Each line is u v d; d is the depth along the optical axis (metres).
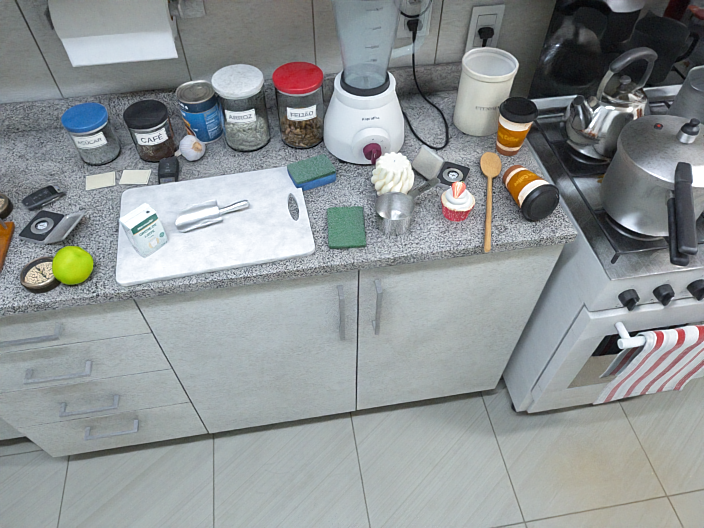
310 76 1.142
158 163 1.211
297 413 1.584
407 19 1.234
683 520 1.551
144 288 0.991
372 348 1.349
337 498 1.590
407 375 1.504
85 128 1.123
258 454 1.672
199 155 1.198
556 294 1.306
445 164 1.194
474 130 1.258
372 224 1.091
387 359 1.409
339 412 1.628
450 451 1.678
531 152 1.341
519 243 1.070
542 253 1.145
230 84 1.123
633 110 1.176
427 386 1.585
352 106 1.113
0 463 1.656
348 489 1.606
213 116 1.218
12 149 1.242
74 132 1.128
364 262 1.036
